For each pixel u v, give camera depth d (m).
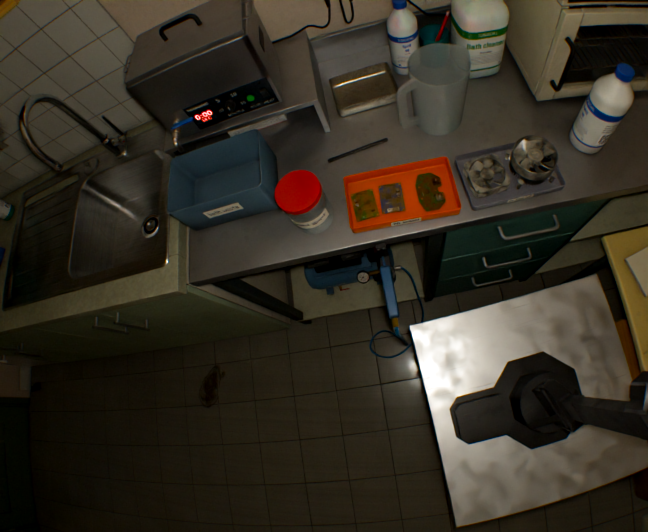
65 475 1.722
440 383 0.752
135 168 1.030
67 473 1.722
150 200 1.145
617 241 0.743
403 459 1.375
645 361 0.652
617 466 0.598
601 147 0.639
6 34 0.600
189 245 0.836
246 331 1.482
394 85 0.825
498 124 0.735
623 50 0.675
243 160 0.847
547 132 0.701
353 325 1.595
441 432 0.720
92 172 1.020
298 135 0.853
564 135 0.689
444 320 0.790
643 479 0.992
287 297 1.598
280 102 0.731
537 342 0.724
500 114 0.741
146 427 1.688
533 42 0.637
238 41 0.564
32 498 1.709
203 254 0.817
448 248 0.861
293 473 1.459
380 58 0.871
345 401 1.504
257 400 1.598
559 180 0.660
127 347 1.525
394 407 1.448
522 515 1.187
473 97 0.770
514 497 0.640
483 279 1.251
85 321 0.994
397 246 1.516
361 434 1.446
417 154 0.759
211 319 1.179
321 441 1.475
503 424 0.648
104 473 1.667
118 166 1.005
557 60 0.590
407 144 0.773
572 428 0.516
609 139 0.661
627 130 0.655
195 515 1.492
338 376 1.543
